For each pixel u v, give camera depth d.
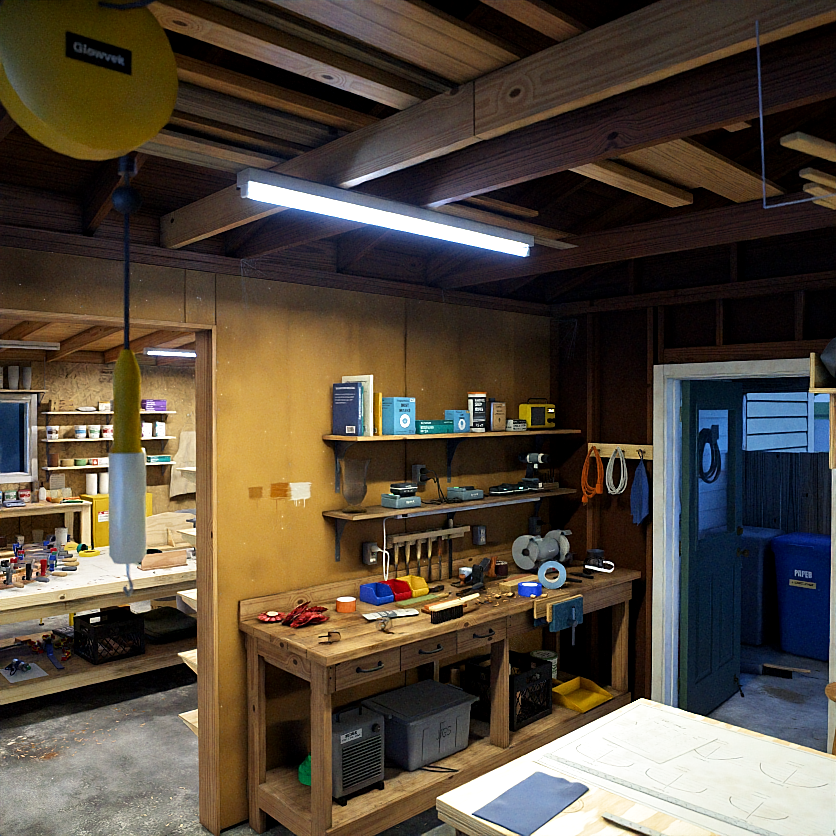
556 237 3.522
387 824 3.086
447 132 1.887
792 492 6.089
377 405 3.549
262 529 3.382
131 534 1.085
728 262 4.027
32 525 7.865
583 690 4.349
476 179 2.274
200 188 3.052
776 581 5.672
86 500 8.000
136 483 1.090
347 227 2.743
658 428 4.213
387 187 2.576
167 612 5.629
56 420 8.024
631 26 1.503
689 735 2.316
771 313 3.862
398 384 3.923
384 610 3.480
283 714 3.460
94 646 4.643
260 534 3.375
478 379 4.333
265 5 1.585
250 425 3.338
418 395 4.019
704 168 2.496
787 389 6.171
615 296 4.542
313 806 2.946
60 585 4.458
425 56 1.704
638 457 4.301
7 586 4.391
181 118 2.175
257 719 3.250
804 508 6.020
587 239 3.429
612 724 2.407
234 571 3.288
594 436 4.584
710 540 4.498
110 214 2.985
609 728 2.377
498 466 4.455
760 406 6.936
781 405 7.266
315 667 2.927
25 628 6.313
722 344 3.966
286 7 1.490
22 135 2.515
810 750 2.202
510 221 3.230
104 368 8.366
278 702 3.442
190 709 4.627
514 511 4.556
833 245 3.638
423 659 3.216
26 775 3.753
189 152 1.927
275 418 3.425
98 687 4.980
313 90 2.630
